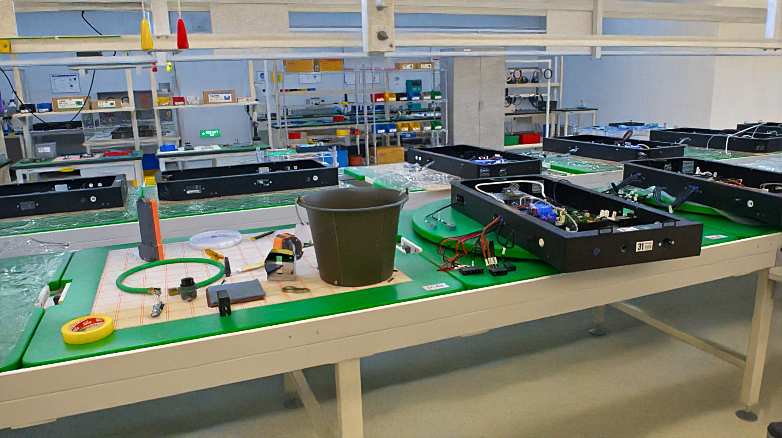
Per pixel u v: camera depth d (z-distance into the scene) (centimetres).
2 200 255.7
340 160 815.5
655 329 307.6
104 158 469.6
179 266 182.4
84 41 145.0
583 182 333.2
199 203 279.3
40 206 262.2
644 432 219.0
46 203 262.9
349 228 152.9
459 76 847.4
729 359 228.7
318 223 156.2
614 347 289.1
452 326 155.7
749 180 255.3
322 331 141.5
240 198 288.4
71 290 163.3
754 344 216.3
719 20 414.0
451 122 868.1
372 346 147.7
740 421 222.9
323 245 158.0
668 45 216.9
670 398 241.4
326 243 156.9
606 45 206.0
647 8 355.9
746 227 208.0
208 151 497.2
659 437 215.5
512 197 228.3
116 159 470.3
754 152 394.9
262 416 238.4
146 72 986.2
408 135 1156.2
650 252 159.2
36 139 944.6
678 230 160.0
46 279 173.3
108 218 253.1
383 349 149.1
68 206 266.7
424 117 903.1
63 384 121.1
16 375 117.2
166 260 184.3
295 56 281.8
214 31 266.1
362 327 145.4
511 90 1265.8
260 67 1056.3
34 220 253.6
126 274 172.8
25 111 465.6
